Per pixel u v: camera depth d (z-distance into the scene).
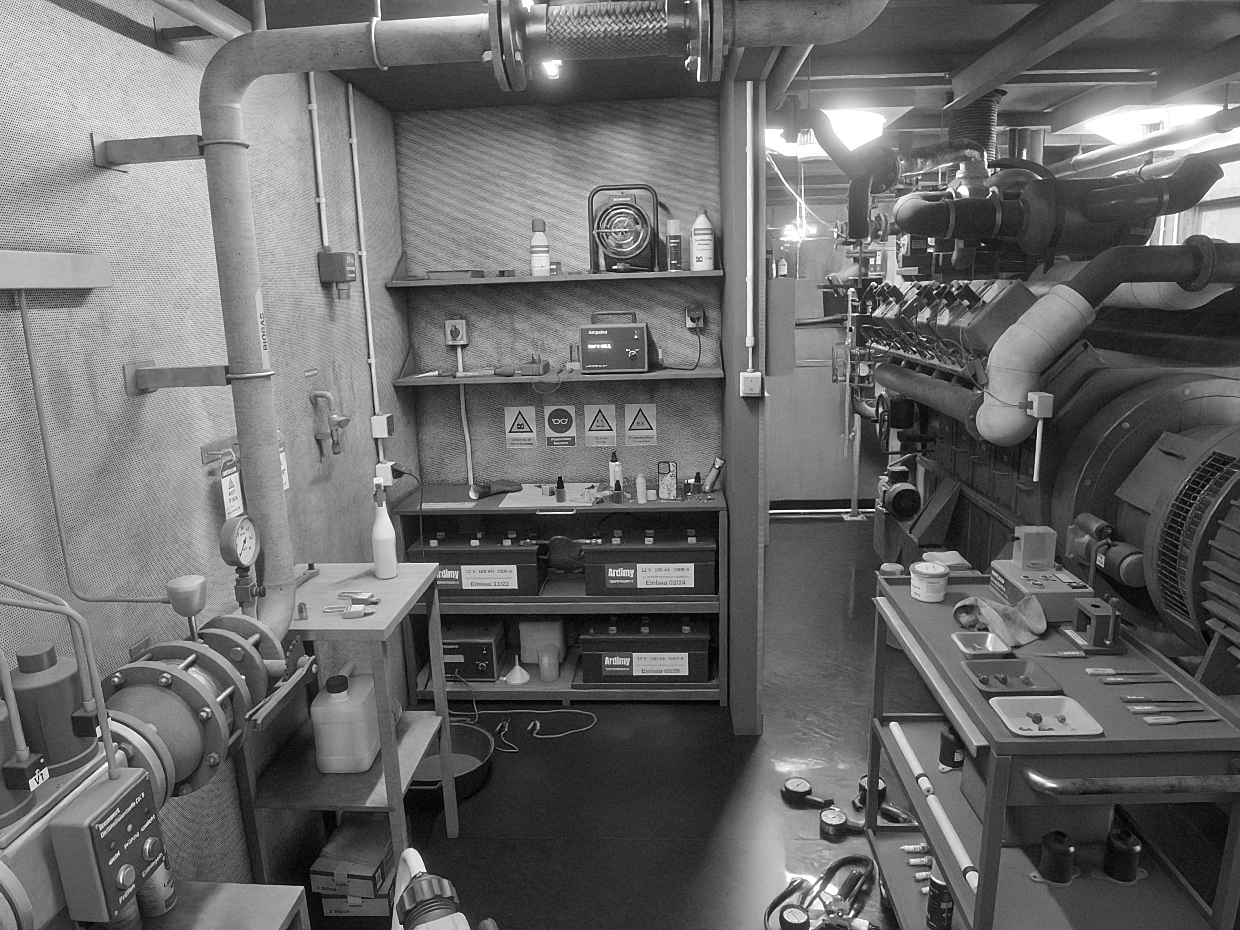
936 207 3.515
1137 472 2.528
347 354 2.712
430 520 3.508
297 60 1.448
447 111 3.183
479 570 3.152
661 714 3.135
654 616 3.371
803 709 3.133
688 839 2.408
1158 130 4.184
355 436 2.772
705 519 3.474
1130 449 2.566
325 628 1.849
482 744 2.841
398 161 3.235
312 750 2.190
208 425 1.871
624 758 2.845
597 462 3.449
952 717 1.432
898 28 3.101
